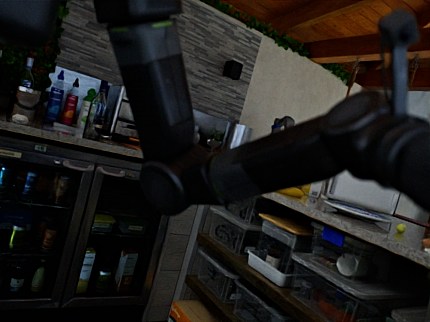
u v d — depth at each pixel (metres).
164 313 2.011
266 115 3.214
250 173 0.428
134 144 1.899
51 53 2.144
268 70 3.130
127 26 0.441
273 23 3.408
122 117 2.189
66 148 1.571
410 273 1.482
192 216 1.989
